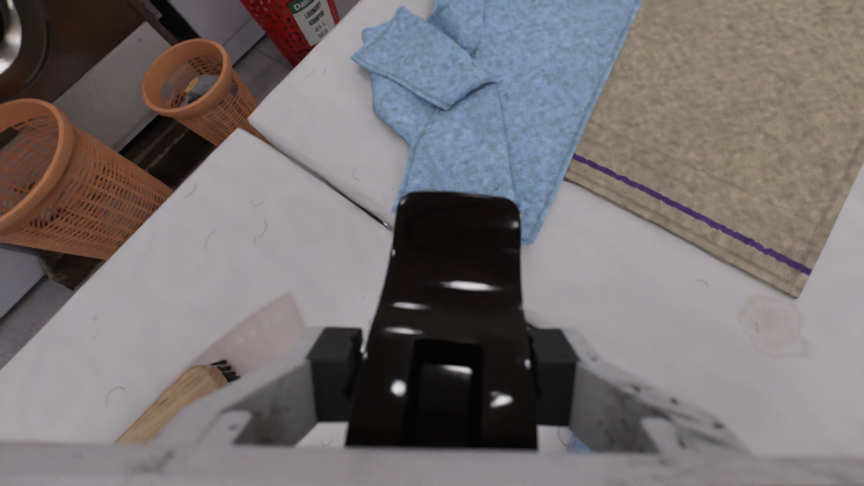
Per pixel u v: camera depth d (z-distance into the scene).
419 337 0.084
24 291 1.419
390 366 0.079
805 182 0.350
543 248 0.370
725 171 0.365
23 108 1.011
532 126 0.410
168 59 1.233
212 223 0.439
